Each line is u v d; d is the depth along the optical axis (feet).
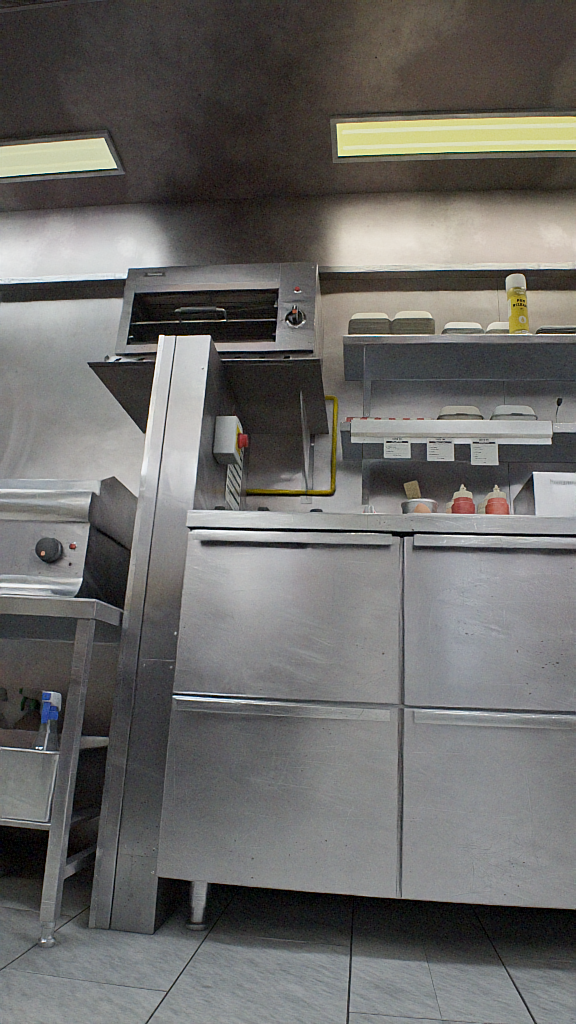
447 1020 3.182
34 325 8.371
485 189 8.205
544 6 5.892
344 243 8.197
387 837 4.050
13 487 5.111
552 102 6.902
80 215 8.837
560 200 8.050
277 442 7.478
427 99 6.989
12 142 7.748
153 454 5.224
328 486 7.247
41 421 7.917
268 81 6.886
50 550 4.686
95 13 6.201
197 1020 3.058
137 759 4.521
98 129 7.598
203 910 4.372
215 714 4.400
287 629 4.521
